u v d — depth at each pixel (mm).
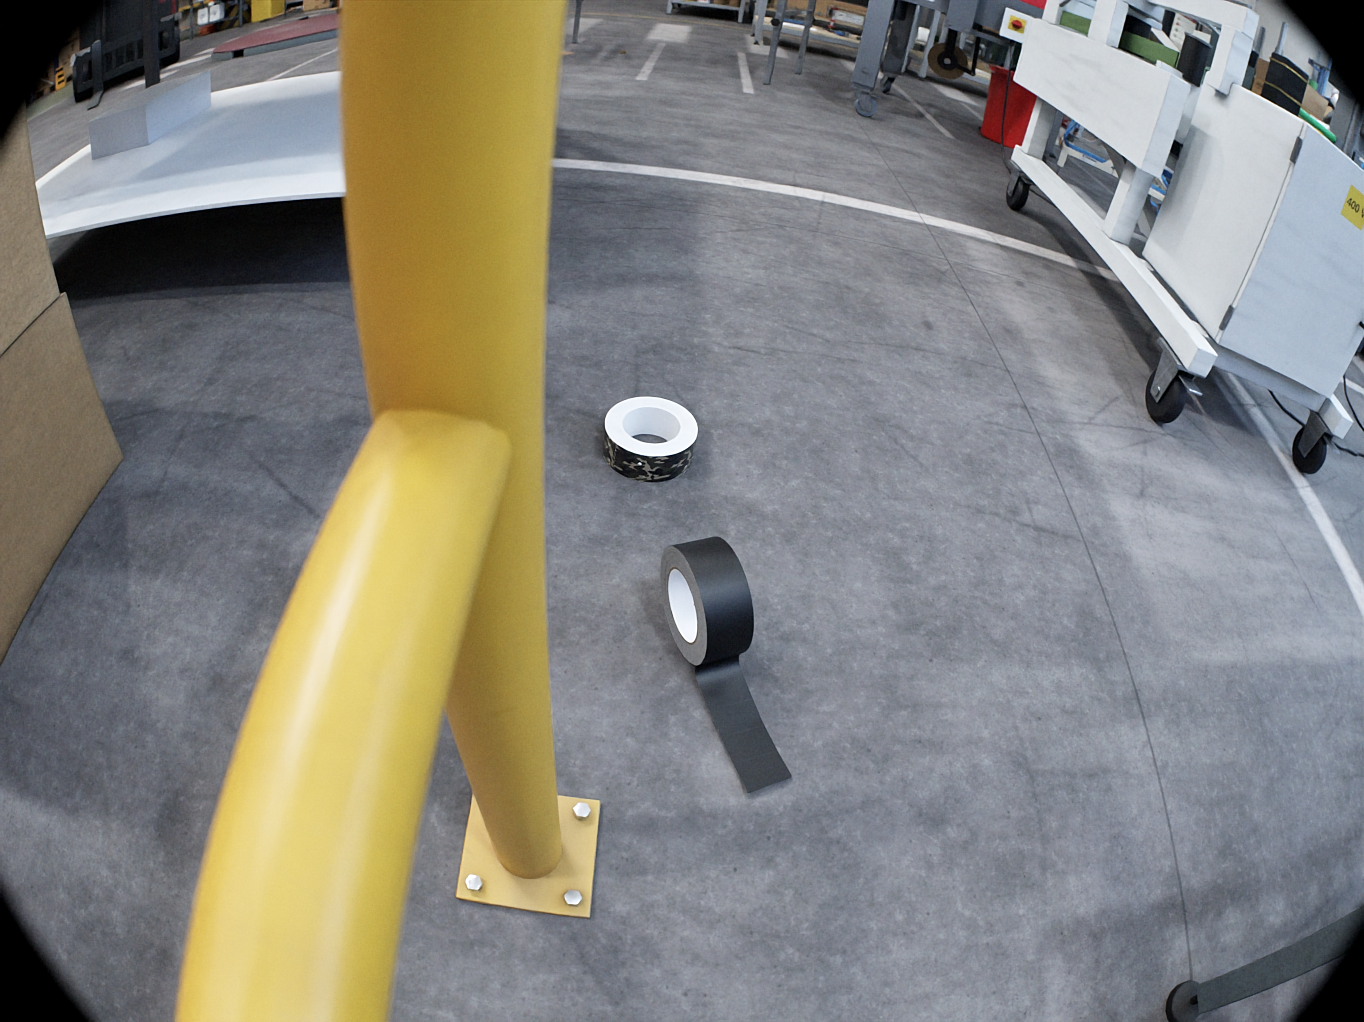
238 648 685
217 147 1213
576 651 761
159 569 731
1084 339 1489
